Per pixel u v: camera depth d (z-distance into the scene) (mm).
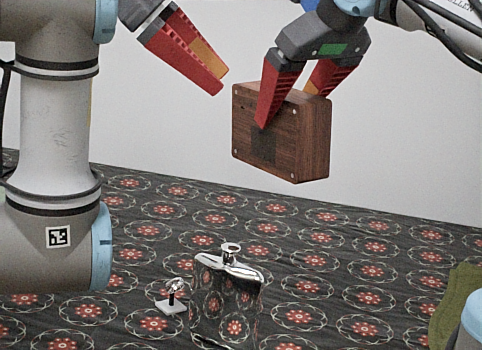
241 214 1456
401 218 1507
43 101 781
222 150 1551
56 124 789
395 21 777
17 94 1597
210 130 1543
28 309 1113
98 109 1574
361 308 1199
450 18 694
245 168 1553
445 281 1300
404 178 1500
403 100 1455
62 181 809
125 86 1548
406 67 1436
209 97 1523
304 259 1323
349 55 1015
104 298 1157
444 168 1480
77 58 768
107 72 1547
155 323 1111
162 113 1551
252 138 1089
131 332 1086
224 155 1553
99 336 1071
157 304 1148
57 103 782
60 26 751
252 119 1082
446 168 1479
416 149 1479
